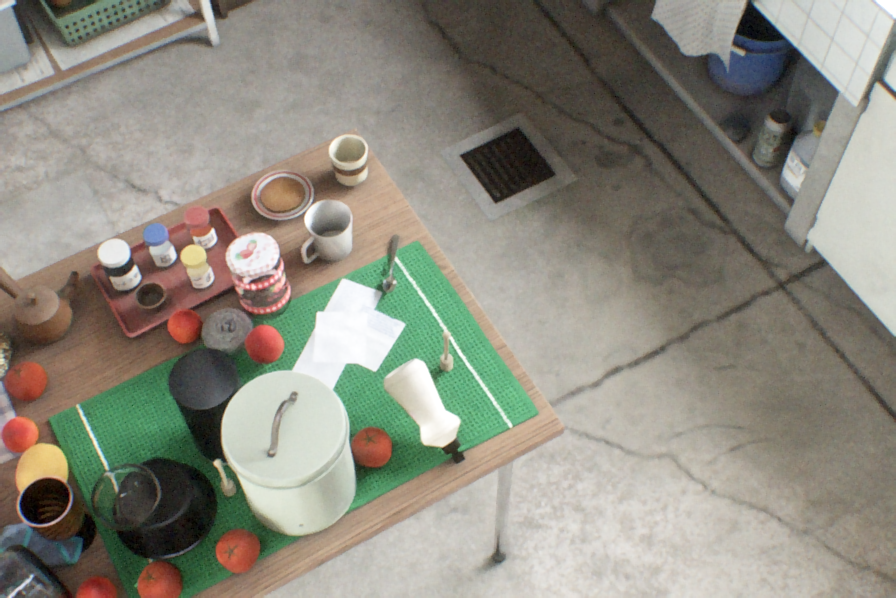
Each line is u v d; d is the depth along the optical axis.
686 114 3.104
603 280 2.849
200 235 2.038
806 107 2.912
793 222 2.859
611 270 2.863
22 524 1.776
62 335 1.965
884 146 2.408
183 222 2.078
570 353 2.749
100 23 3.112
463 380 1.928
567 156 3.041
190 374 1.776
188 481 1.765
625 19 3.226
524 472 2.601
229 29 3.289
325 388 1.684
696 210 2.948
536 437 1.877
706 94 3.086
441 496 1.838
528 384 1.926
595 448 2.627
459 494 2.577
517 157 3.038
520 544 2.517
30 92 3.055
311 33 3.276
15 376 1.891
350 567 2.498
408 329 1.979
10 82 3.073
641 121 3.095
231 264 1.886
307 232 2.086
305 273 2.043
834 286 2.828
